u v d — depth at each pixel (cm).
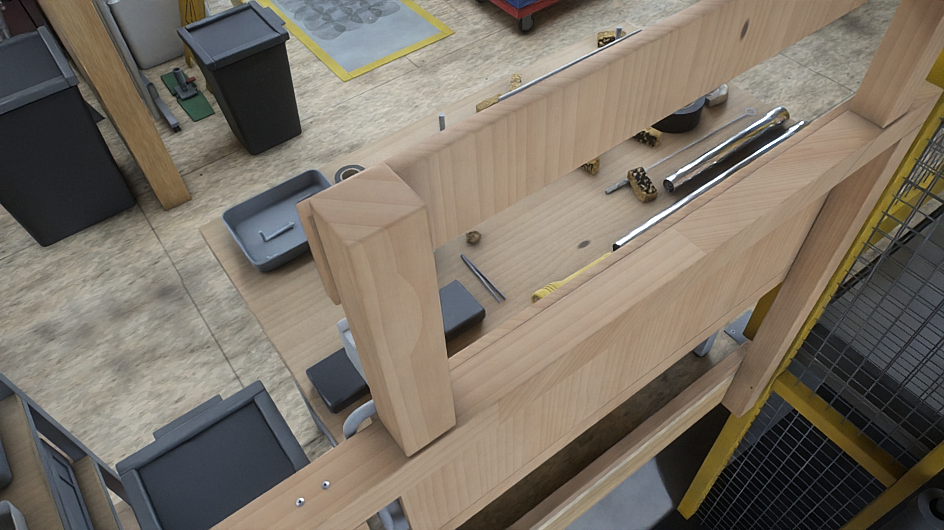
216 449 127.2
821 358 189.1
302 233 120.9
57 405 192.4
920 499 158.1
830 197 136.0
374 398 74.8
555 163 69.2
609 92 67.1
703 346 187.8
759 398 205.1
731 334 196.9
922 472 165.2
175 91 283.4
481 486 119.2
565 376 89.6
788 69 276.4
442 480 105.9
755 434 293.8
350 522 77.1
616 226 119.2
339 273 55.4
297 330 108.2
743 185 101.9
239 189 245.6
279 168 251.8
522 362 84.2
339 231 49.2
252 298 112.6
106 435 185.8
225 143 262.3
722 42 74.2
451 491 111.5
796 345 182.1
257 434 128.8
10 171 206.6
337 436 96.3
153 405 191.1
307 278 114.8
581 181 126.7
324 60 294.3
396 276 53.7
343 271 53.6
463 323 103.9
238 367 197.8
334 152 256.1
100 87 199.3
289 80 243.1
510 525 165.7
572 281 92.4
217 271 221.4
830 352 185.1
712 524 288.3
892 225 208.2
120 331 207.8
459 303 106.2
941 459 158.3
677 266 92.7
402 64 290.3
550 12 311.2
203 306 212.5
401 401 67.3
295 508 73.8
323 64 293.0
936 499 158.6
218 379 195.5
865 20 296.5
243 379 195.2
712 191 102.0
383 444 78.1
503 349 85.5
